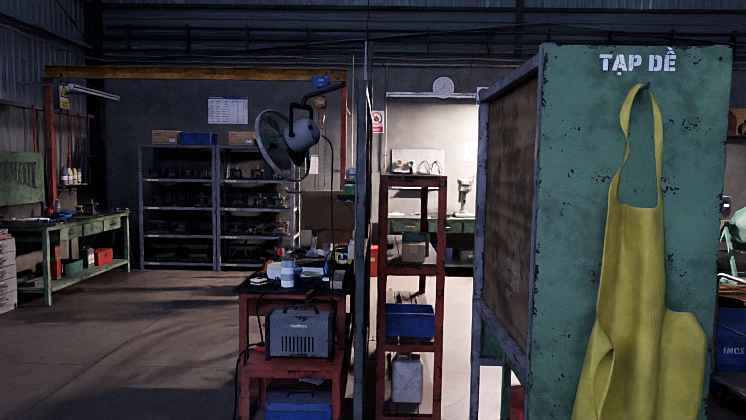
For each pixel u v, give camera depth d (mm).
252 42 8479
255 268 8286
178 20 8472
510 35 8394
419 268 3184
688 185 1646
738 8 8331
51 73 7162
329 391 3130
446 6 8376
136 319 5524
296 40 8415
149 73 7137
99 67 7143
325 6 8338
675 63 1616
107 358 4424
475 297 2720
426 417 3261
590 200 1655
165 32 8491
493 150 2527
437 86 8385
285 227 8037
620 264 1666
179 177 7989
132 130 8557
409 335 3306
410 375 3376
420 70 8392
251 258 8136
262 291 3312
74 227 6446
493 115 2540
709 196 1647
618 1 8343
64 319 5485
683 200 1650
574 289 1680
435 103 8431
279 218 8099
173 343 4813
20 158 6676
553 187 1654
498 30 8378
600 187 1651
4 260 5577
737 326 3912
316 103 7047
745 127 8030
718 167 1639
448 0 8396
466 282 7525
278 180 7915
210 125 8527
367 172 3515
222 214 8644
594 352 1502
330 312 3028
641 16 8332
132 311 5815
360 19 8398
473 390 2762
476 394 2763
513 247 2121
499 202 2381
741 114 8327
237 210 7964
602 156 1643
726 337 3924
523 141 2000
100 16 8358
